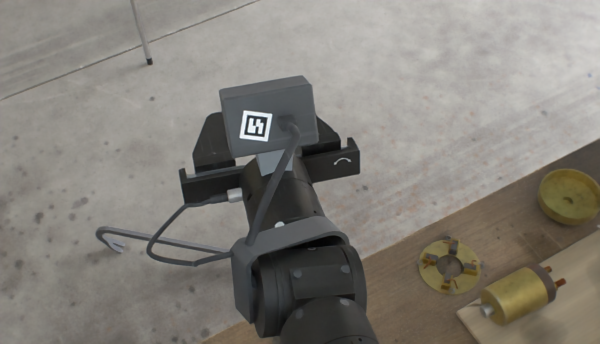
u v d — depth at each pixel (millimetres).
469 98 2234
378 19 2464
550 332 816
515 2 2488
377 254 894
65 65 2390
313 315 428
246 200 550
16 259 1952
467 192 2026
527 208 926
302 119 518
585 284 850
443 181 2051
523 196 937
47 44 2454
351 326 420
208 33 2455
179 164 2124
